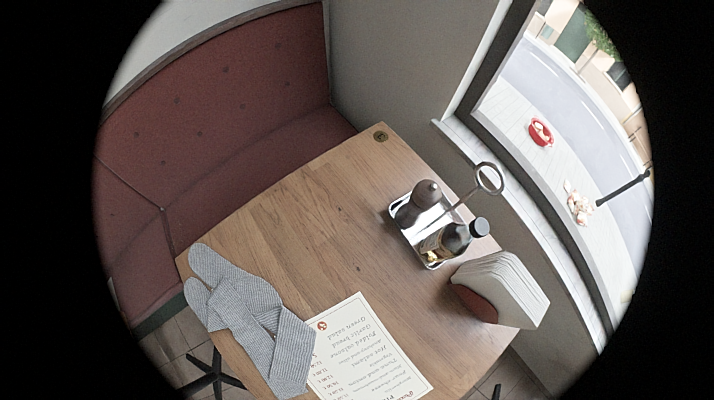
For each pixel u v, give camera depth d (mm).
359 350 328
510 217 553
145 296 451
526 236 524
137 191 485
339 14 613
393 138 552
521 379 786
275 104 777
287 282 372
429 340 348
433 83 527
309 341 319
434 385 298
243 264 372
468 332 357
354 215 450
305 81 792
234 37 446
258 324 313
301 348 309
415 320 366
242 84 602
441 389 292
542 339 618
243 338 293
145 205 539
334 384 286
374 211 459
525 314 232
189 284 320
